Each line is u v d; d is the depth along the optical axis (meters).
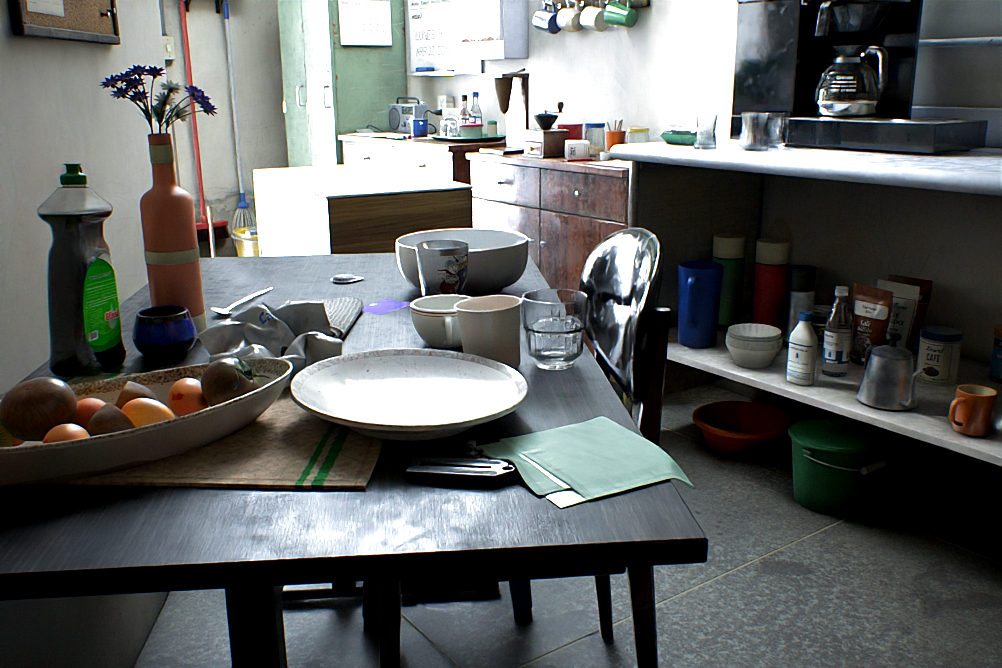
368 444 0.980
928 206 2.606
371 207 2.783
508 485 0.889
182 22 4.959
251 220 5.419
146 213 1.329
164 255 1.339
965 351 2.588
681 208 2.846
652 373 1.364
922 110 2.555
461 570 0.772
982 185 1.814
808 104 2.544
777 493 2.515
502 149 3.621
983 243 2.497
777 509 2.423
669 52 3.289
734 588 2.055
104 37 1.701
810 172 2.127
